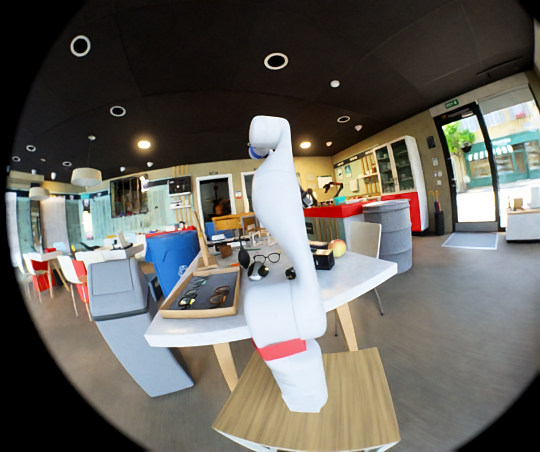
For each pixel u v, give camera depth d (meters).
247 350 0.860
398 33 0.917
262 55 1.245
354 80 1.804
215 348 0.377
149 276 1.611
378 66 1.490
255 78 1.582
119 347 0.240
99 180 1.247
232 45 1.020
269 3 0.656
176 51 0.829
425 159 2.798
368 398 0.162
